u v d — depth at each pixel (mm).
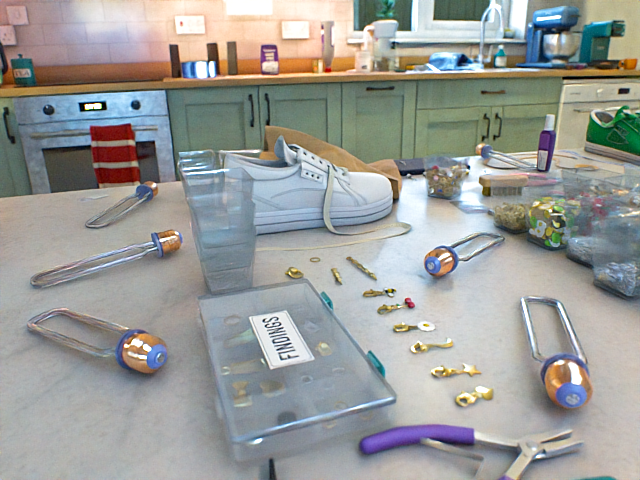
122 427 290
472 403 305
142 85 1975
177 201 764
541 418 290
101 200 781
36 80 2348
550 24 2736
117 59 2436
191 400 314
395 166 907
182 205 742
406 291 455
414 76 2310
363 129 2354
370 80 2253
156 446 276
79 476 255
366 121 2345
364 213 635
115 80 2126
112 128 1930
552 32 2841
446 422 290
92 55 2397
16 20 2242
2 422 295
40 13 2269
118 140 1943
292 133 841
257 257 540
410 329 391
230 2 2280
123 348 333
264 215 600
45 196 814
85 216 700
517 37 3122
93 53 2395
